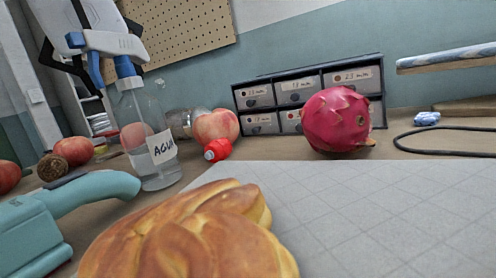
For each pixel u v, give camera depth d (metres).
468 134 0.277
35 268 0.178
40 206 0.190
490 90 0.386
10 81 1.450
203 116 0.418
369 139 0.267
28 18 1.630
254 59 0.581
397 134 0.328
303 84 0.400
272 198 0.218
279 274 0.097
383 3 0.417
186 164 0.405
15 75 1.371
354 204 0.182
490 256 0.114
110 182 0.260
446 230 0.136
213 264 0.094
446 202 0.159
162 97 0.791
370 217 0.163
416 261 0.122
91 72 0.260
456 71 0.400
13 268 0.172
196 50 0.635
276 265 0.098
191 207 0.153
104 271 0.107
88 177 0.244
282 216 0.188
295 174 0.255
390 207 0.168
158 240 0.113
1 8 1.320
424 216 0.152
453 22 0.379
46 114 1.506
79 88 1.805
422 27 0.402
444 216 0.147
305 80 0.396
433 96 0.430
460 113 0.339
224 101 0.671
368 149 0.302
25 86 1.412
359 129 0.264
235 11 0.560
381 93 0.345
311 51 0.510
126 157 0.553
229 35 0.572
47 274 0.186
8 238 0.170
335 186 0.213
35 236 0.185
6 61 1.346
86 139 0.572
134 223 0.139
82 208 0.315
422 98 0.440
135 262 0.114
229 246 0.100
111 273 0.105
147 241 0.114
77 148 0.544
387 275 0.118
